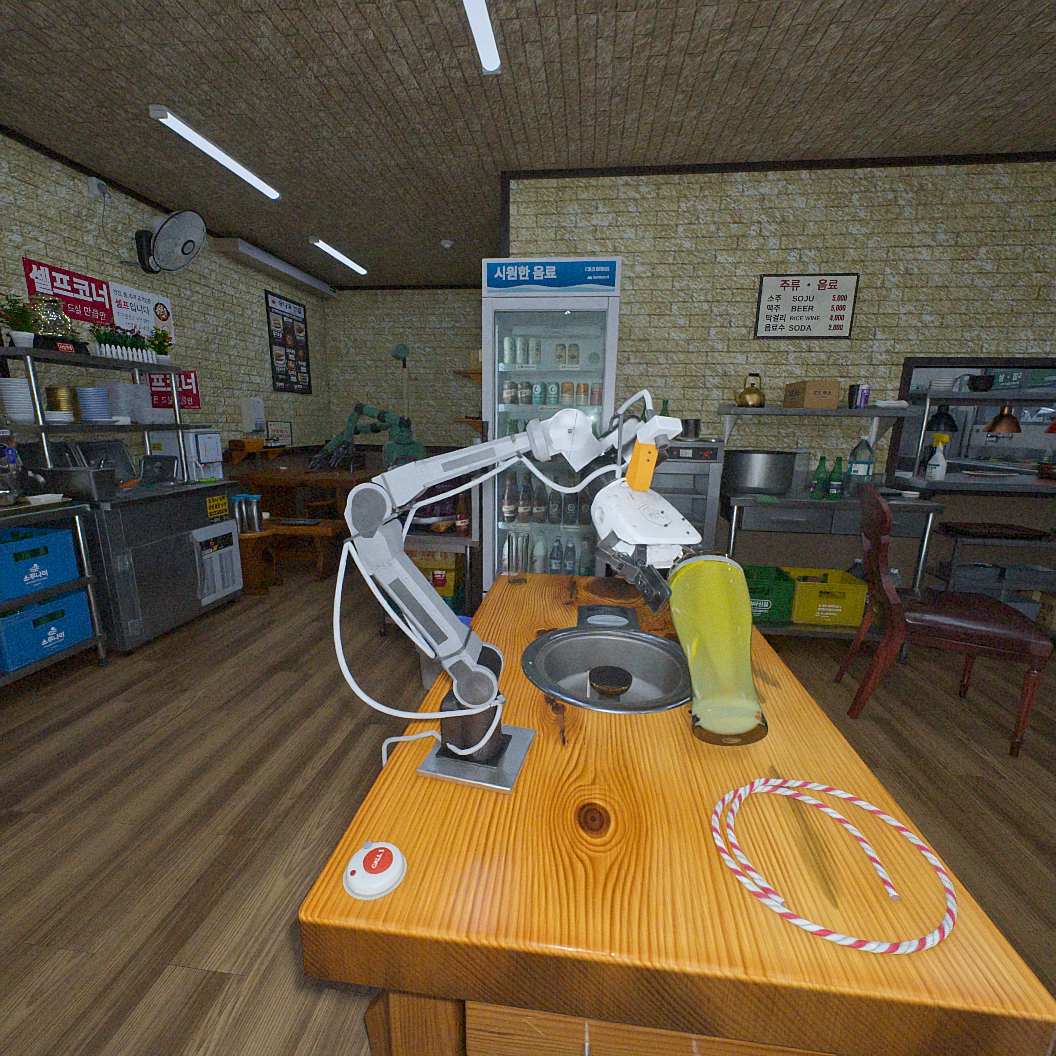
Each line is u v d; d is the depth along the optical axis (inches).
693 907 20.71
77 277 112.66
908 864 22.93
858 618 105.79
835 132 94.53
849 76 79.30
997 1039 17.61
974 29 69.49
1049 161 100.36
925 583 120.77
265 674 94.92
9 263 99.70
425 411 220.65
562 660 45.90
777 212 107.80
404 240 156.34
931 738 79.09
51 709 82.55
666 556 22.40
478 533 103.92
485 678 27.05
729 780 28.11
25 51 77.08
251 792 65.20
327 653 103.77
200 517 116.79
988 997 17.63
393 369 218.06
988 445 222.53
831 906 20.86
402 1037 24.70
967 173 102.62
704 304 113.25
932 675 99.17
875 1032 18.14
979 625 74.31
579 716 33.94
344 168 111.64
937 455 105.65
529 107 88.64
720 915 20.39
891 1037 18.11
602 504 22.93
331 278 200.96
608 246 112.94
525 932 19.58
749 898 21.15
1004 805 65.32
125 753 72.22
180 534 109.81
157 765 69.88
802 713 34.77
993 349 108.67
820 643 112.78
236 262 162.67
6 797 63.61
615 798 26.62
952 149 99.58
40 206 104.81
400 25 70.63
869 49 73.54
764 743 31.43
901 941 19.49
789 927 19.96
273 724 79.62
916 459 110.53
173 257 138.24
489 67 76.19
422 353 215.22
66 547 88.75
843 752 30.70
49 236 106.77
